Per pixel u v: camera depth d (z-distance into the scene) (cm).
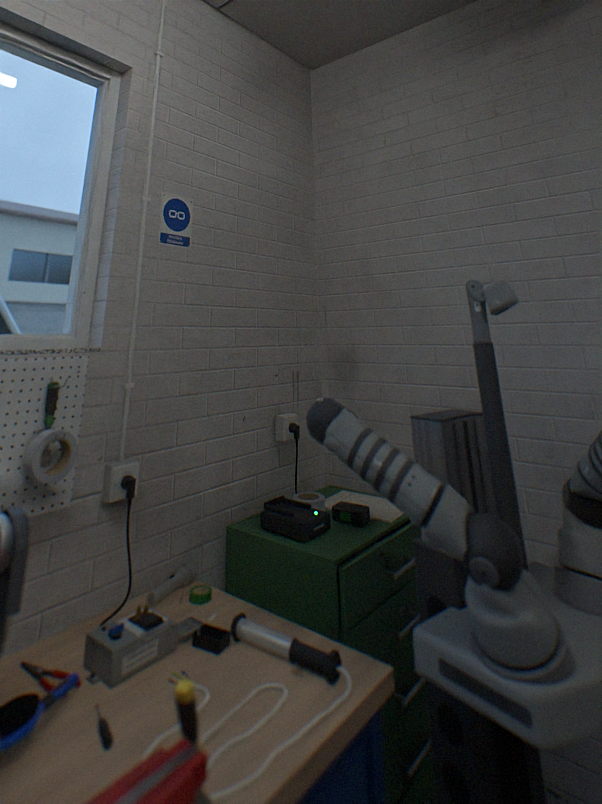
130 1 187.4
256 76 238.9
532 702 82.8
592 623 102.6
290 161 244.1
